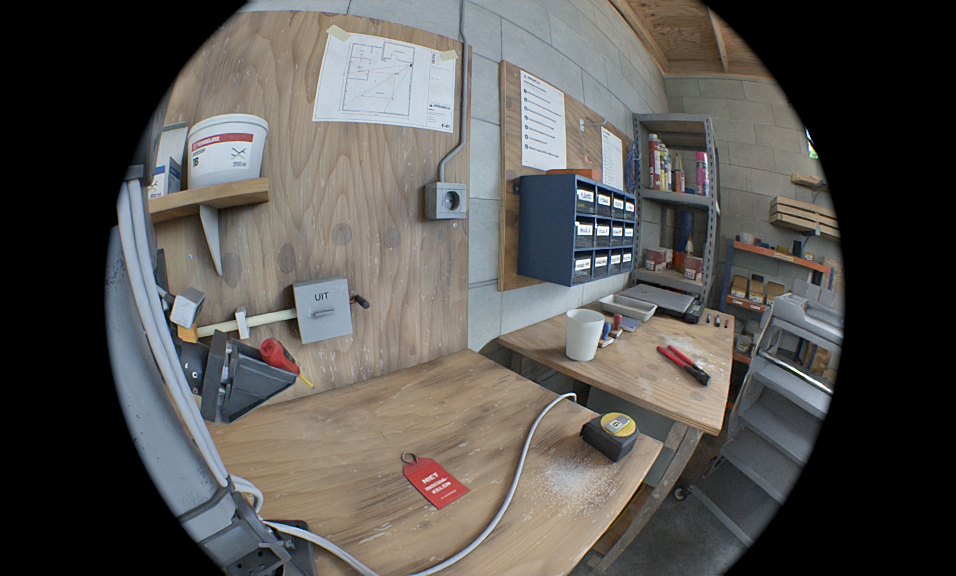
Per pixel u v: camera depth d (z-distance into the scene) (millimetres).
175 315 148
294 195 399
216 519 81
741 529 470
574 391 1241
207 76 208
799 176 857
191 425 73
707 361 586
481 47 555
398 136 490
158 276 155
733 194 1478
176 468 66
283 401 448
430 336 647
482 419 458
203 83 209
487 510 279
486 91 605
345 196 460
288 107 339
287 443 344
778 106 854
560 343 748
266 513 210
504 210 707
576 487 304
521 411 478
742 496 648
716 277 1744
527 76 648
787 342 1219
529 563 202
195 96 209
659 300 998
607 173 1012
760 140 1125
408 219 552
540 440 403
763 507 518
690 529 701
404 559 203
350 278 502
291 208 401
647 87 1318
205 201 209
